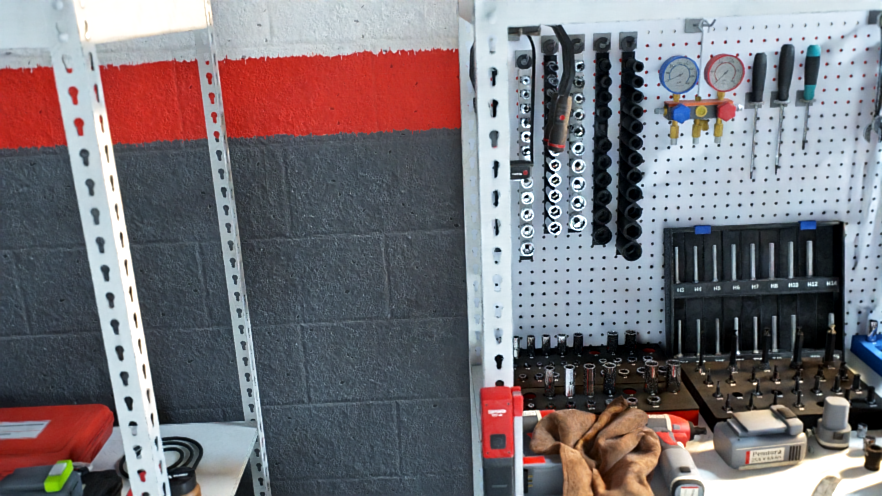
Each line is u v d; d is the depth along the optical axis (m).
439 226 1.729
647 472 1.270
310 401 1.854
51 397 1.843
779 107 1.590
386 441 1.888
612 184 1.636
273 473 1.911
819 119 1.600
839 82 1.578
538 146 1.610
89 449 1.613
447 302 1.783
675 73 1.505
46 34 0.948
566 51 1.405
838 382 1.485
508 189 1.009
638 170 1.540
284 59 1.619
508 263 1.039
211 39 1.513
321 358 1.821
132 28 1.121
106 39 1.029
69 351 1.809
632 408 1.405
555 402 1.500
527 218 1.627
